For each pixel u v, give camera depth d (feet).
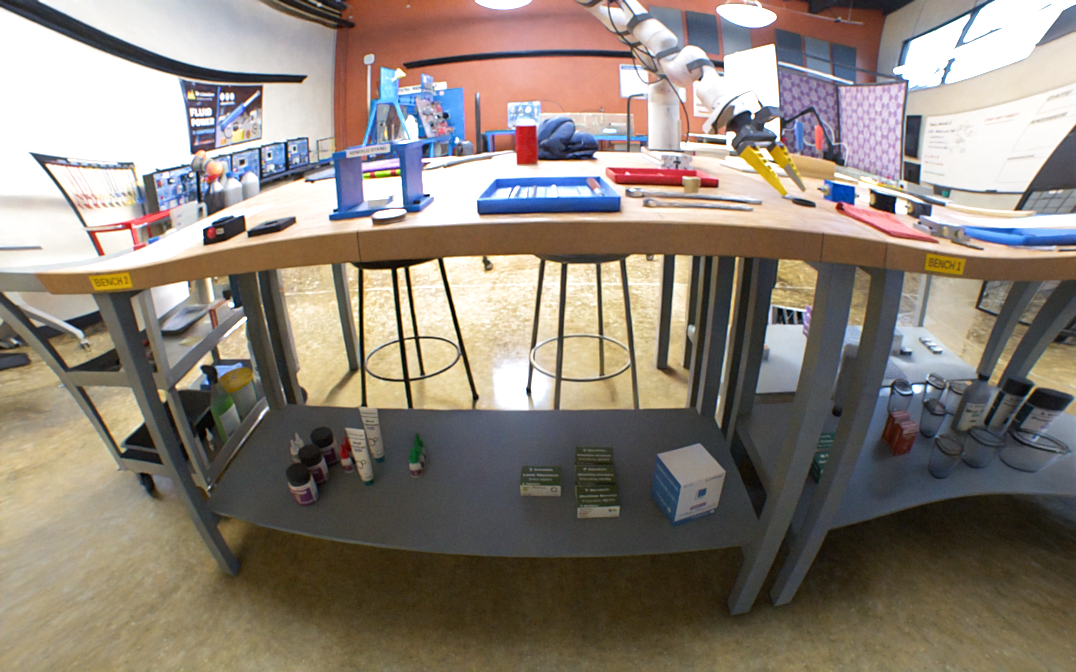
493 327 8.541
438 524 3.483
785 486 2.689
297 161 21.029
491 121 27.331
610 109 26.861
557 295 9.918
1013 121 16.168
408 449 4.322
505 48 25.310
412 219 2.113
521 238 2.003
